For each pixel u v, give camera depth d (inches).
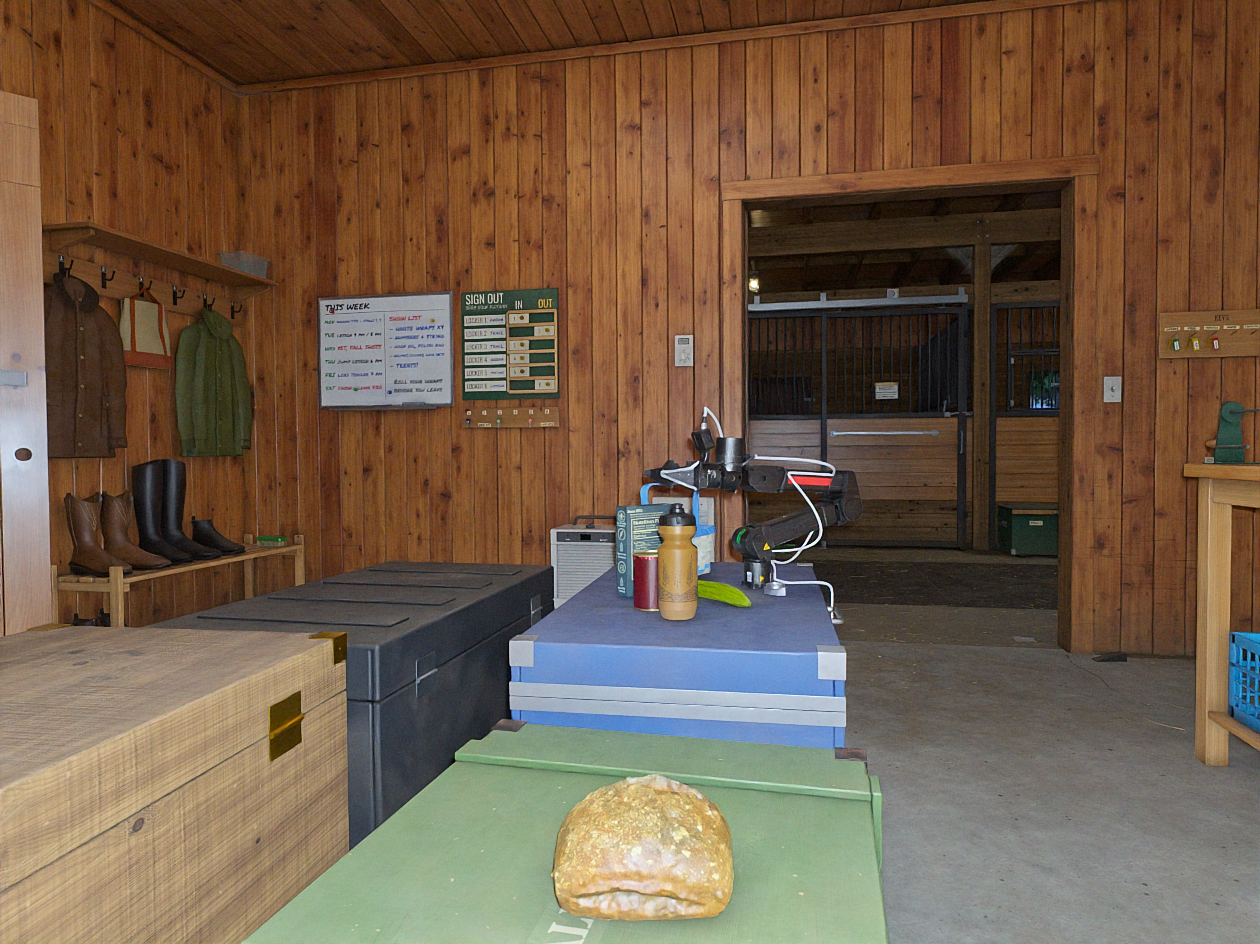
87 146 128.37
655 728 46.80
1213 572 85.70
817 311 280.21
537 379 150.90
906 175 136.66
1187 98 128.41
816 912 26.14
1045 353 266.09
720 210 144.00
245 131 162.99
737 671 45.86
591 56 147.65
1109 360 131.80
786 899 26.91
